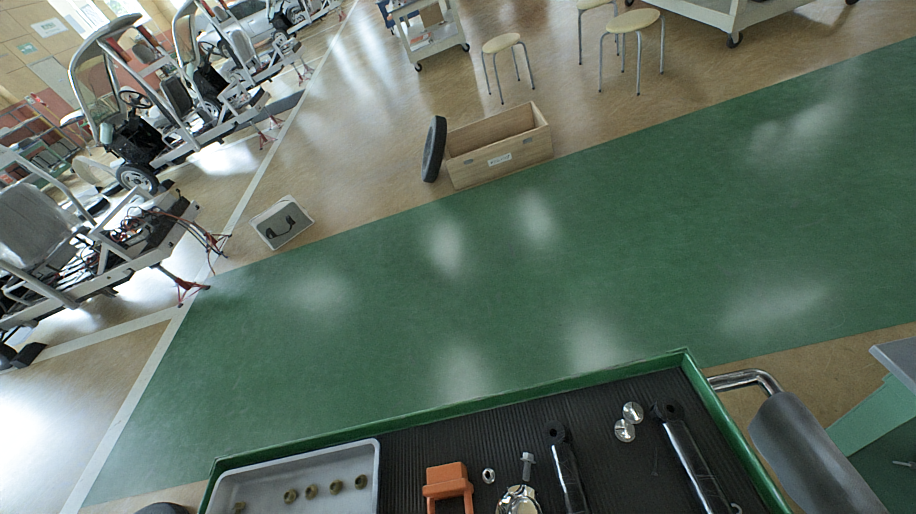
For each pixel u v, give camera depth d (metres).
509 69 3.614
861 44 2.088
